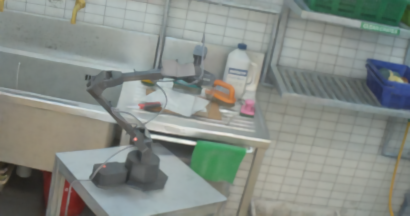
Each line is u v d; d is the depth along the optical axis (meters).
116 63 3.036
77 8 2.840
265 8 2.793
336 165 2.919
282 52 2.857
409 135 2.787
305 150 2.941
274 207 2.970
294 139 2.941
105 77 2.072
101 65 3.047
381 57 2.742
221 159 2.348
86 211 2.844
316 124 2.897
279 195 3.028
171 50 2.958
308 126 2.909
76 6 2.856
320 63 2.824
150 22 2.972
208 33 2.920
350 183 2.922
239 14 2.864
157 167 2.142
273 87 2.867
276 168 2.998
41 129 2.613
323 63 2.821
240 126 2.476
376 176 2.879
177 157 2.621
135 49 2.998
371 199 2.913
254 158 2.391
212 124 2.470
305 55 2.834
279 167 2.993
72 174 2.173
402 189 2.857
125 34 2.991
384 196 2.891
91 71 3.005
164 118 2.485
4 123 2.645
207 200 2.063
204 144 2.351
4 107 2.624
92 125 2.554
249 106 2.599
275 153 2.981
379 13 2.346
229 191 3.085
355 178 2.910
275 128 2.951
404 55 2.709
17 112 2.617
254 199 2.990
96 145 2.575
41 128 2.611
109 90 3.005
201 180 2.206
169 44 2.954
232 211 3.108
